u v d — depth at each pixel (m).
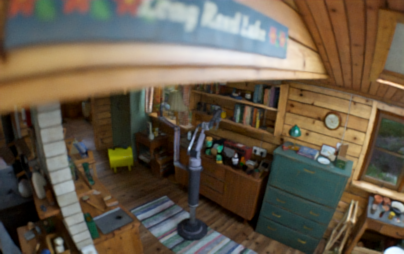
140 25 0.296
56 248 0.945
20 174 1.298
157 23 0.318
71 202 0.940
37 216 1.366
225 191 2.549
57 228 1.172
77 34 0.226
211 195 2.721
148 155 3.802
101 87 0.278
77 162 2.263
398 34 0.670
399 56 0.851
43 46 0.204
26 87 0.190
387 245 1.421
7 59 0.166
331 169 1.704
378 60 0.910
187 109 3.053
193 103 3.023
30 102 0.199
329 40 1.004
